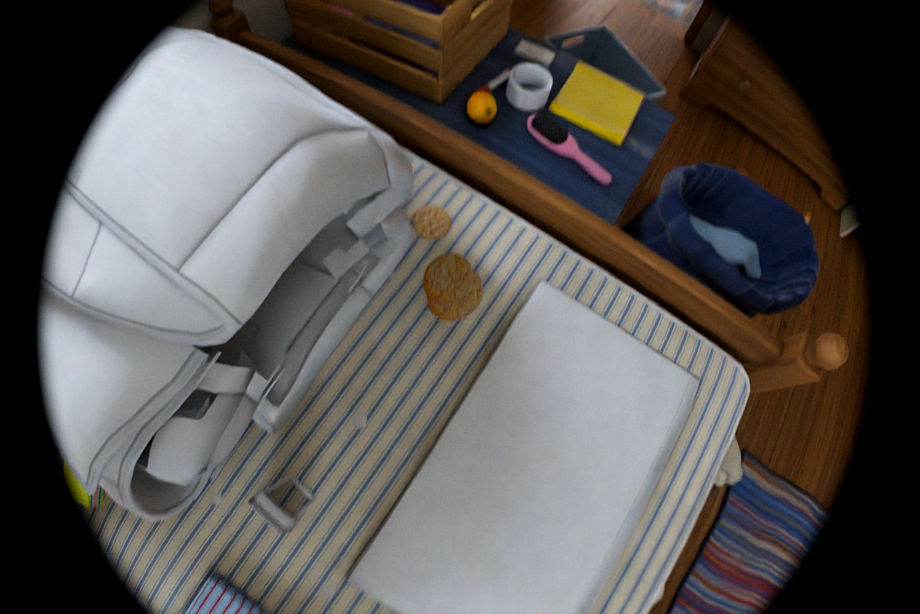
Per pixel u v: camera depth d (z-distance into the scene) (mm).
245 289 296
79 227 295
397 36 687
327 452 563
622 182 771
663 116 835
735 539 1008
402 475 558
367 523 537
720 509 1039
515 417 572
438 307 564
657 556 543
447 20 622
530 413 575
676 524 558
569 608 498
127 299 272
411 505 529
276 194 310
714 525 1018
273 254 307
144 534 507
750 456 1079
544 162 773
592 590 506
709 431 598
